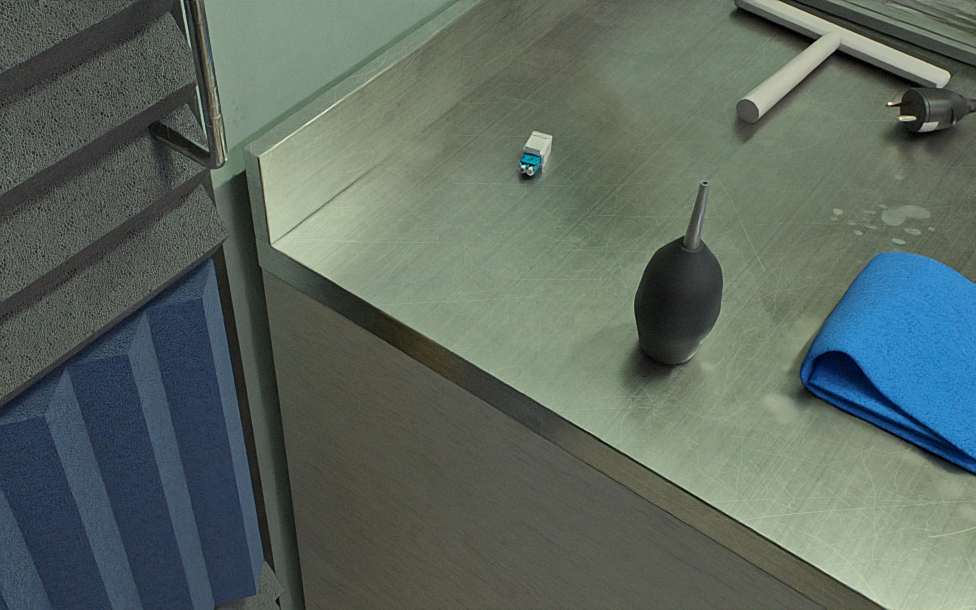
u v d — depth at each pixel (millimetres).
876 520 693
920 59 1014
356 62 886
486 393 773
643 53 1023
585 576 831
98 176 518
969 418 729
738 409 747
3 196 468
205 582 767
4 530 575
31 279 498
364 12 866
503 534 869
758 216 878
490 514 864
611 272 830
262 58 795
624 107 967
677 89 987
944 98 939
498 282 819
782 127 956
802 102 980
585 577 832
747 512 692
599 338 785
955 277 799
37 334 526
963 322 772
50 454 563
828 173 916
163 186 540
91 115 489
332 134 835
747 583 717
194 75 522
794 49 1034
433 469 878
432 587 996
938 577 668
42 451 559
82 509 603
